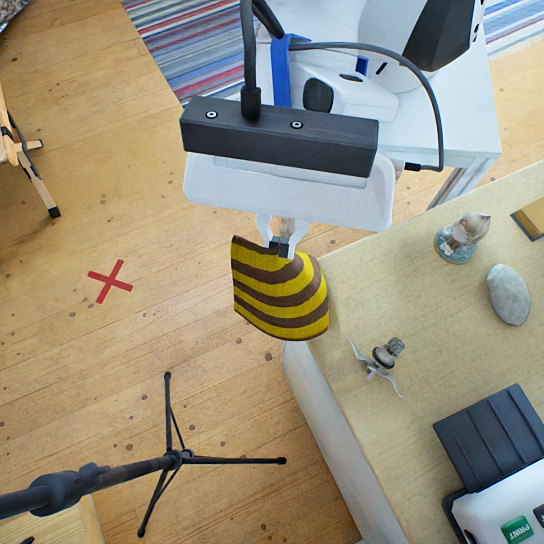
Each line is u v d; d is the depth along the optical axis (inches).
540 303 23.73
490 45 78.58
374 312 23.47
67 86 74.29
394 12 14.22
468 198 26.25
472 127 30.40
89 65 76.16
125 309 59.21
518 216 25.42
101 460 51.98
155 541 48.82
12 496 13.79
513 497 16.55
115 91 73.92
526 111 72.94
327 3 12.31
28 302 59.48
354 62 13.69
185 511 49.99
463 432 19.49
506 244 25.09
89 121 71.44
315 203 15.55
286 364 45.26
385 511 26.82
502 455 19.14
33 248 62.59
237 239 17.33
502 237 25.26
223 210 65.20
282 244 16.78
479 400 21.75
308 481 51.29
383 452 20.80
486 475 18.82
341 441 31.83
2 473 51.34
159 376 55.83
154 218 64.60
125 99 73.26
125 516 49.74
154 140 70.04
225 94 73.65
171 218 64.62
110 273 61.21
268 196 15.71
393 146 29.85
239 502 50.39
